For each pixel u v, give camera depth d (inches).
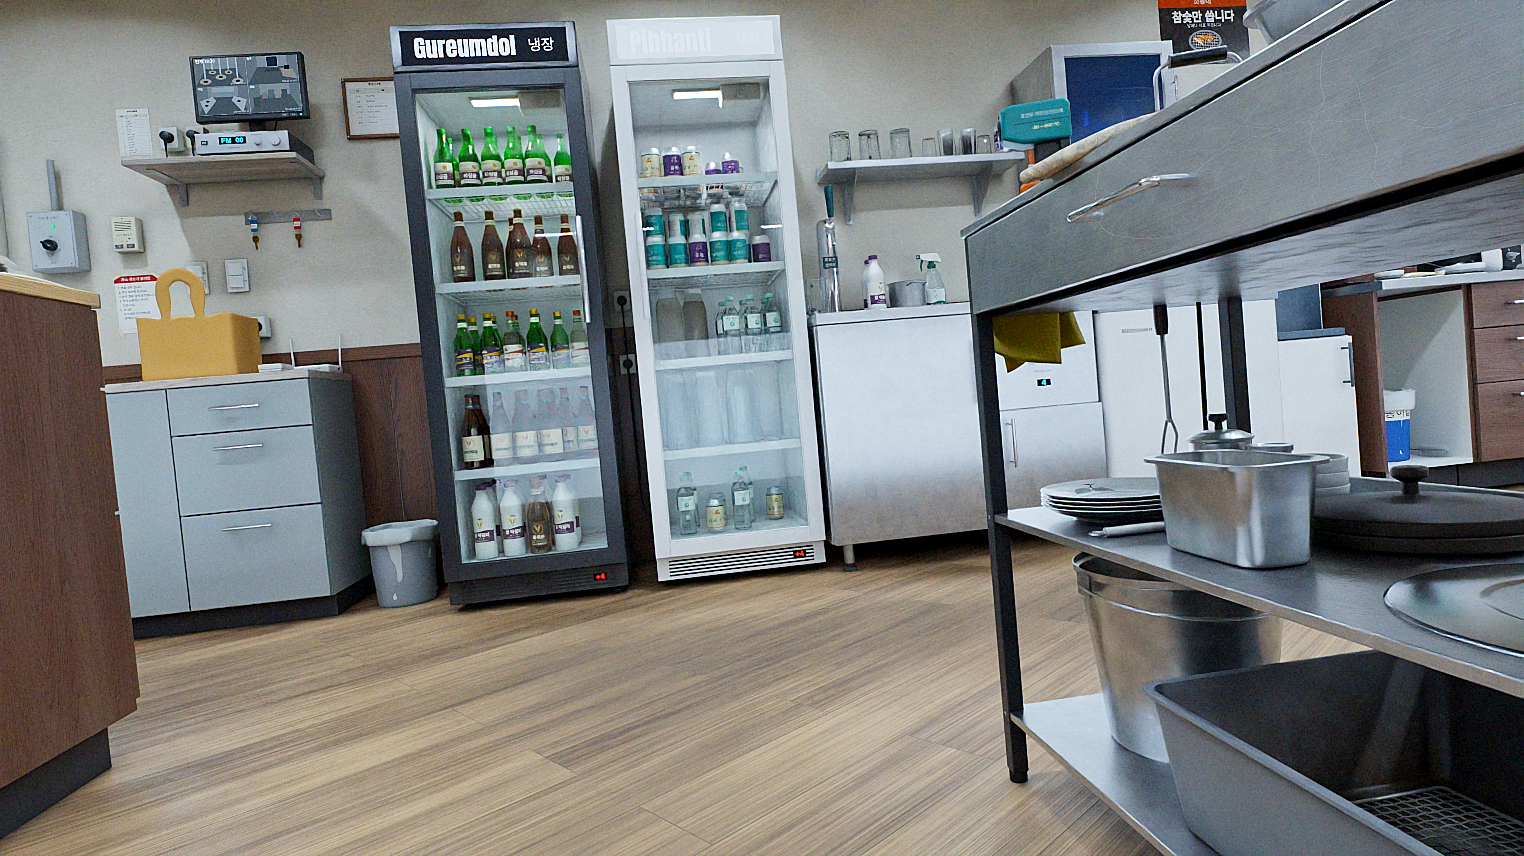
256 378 106.93
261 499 107.36
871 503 108.15
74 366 62.78
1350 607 24.93
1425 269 134.48
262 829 51.33
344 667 85.86
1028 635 76.22
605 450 106.51
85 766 61.13
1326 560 30.75
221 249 120.61
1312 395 122.15
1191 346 115.13
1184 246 28.38
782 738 58.06
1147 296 42.37
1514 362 123.46
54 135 117.39
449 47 103.15
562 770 56.02
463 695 73.51
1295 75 22.98
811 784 50.80
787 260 109.24
